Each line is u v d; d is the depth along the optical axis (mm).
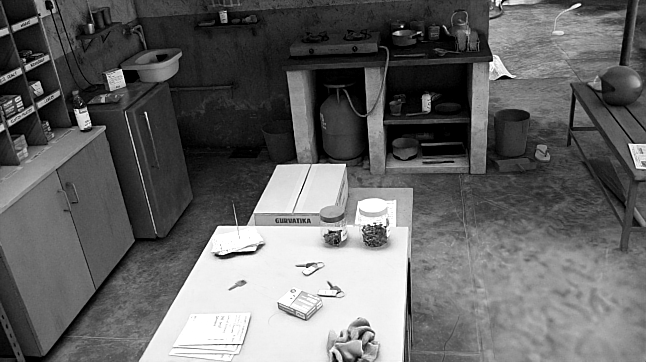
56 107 3042
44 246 2586
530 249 3069
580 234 3149
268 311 1415
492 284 2841
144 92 3332
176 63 4191
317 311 1399
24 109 2729
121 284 3123
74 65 3525
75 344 2728
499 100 5045
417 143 4034
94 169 2979
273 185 2056
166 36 4331
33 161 2717
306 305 1388
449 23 3973
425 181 3849
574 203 3436
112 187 3147
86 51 3637
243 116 4532
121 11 4074
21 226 2441
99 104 3204
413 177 3915
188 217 3707
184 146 4737
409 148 3991
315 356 1267
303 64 3691
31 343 2555
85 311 2943
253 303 1448
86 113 2971
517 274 2893
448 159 3996
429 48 3756
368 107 3777
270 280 1526
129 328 2795
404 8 3974
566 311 2625
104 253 3063
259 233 1739
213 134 4645
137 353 2636
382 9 3999
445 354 2463
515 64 6127
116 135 3162
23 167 2664
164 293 3017
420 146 4227
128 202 3355
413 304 2763
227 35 4254
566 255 2995
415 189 3764
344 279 1501
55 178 2667
